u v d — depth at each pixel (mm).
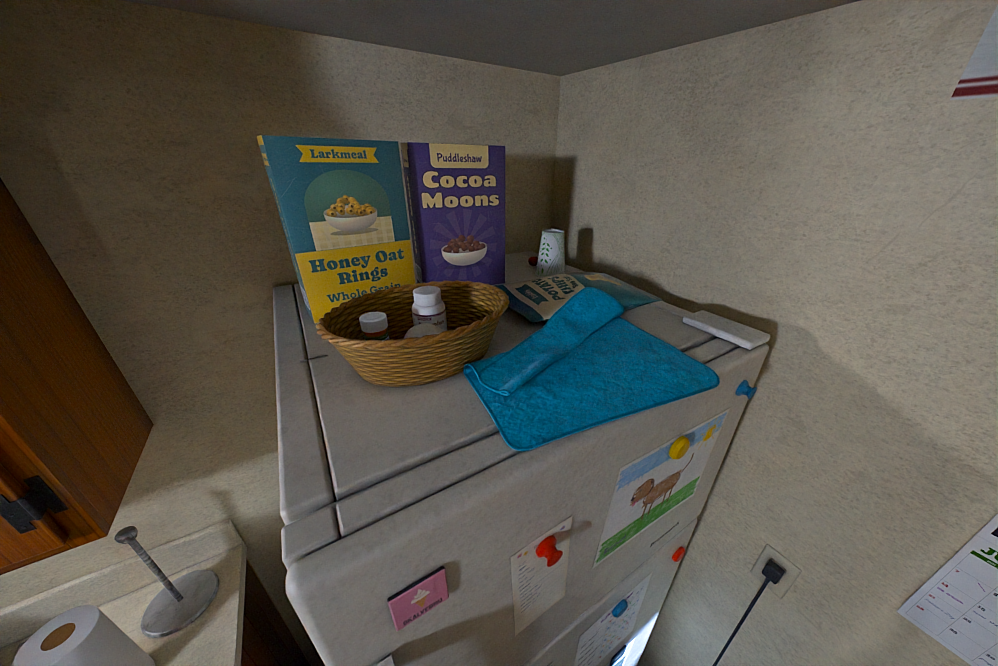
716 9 517
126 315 681
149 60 573
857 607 658
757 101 603
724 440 654
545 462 350
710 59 648
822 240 573
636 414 418
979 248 444
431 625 351
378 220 609
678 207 769
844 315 572
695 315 642
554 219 1136
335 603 264
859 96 500
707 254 740
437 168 647
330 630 273
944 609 548
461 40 685
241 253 740
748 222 659
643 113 786
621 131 846
